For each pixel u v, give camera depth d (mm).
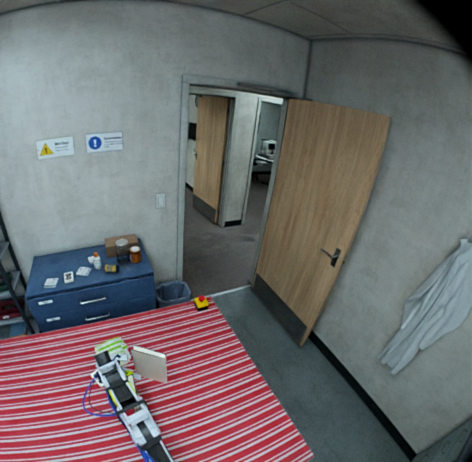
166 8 1106
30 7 782
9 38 850
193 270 3143
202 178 4305
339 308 1923
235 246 3691
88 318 1586
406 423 1274
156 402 1005
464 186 861
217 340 1319
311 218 1861
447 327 1043
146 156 1634
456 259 937
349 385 1846
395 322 1429
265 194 5800
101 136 1438
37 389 967
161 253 2129
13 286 1493
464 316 936
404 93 1033
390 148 1261
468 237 891
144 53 1244
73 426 858
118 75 1269
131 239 1771
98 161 1522
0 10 663
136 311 1722
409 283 1309
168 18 1152
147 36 1185
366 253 1611
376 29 880
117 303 1616
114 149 1518
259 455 820
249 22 1311
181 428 914
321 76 1570
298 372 1986
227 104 3175
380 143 1183
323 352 2145
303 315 2124
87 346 1217
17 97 1087
